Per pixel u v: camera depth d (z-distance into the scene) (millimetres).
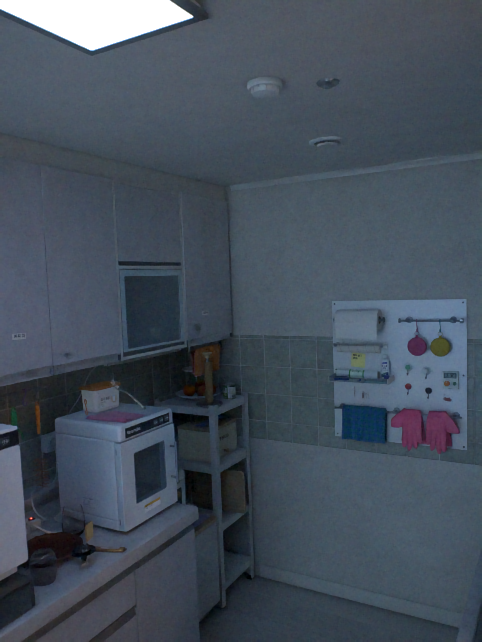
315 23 1198
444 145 2402
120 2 1029
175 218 2796
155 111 1775
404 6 1135
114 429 2052
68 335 2190
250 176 2964
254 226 3181
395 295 2817
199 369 3080
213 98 1670
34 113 1743
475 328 2642
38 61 1342
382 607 2989
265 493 3301
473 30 1259
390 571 2958
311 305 3050
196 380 3477
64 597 1690
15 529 1575
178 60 1372
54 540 2031
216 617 2969
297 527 3214
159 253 2686
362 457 2980
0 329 1921
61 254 2156
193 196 2922
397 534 2921
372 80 1565
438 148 2456
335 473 3066
